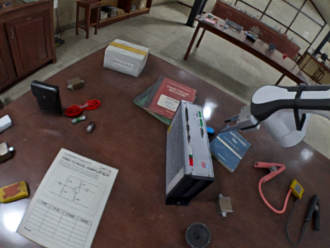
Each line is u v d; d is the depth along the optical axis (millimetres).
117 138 642
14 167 445
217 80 3041
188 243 440
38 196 422
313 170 873
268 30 5675
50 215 404
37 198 418
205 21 2553
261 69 4336
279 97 340
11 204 379
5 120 503
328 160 1005
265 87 388
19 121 547
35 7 1392
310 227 607
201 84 1056
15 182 420
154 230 473
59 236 378
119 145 626
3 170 425
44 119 590
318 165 923
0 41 1227
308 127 3161
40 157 499
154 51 3061
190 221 519
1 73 1407
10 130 513
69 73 788
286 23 5708
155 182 576
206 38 4486
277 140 412
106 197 492
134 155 619
